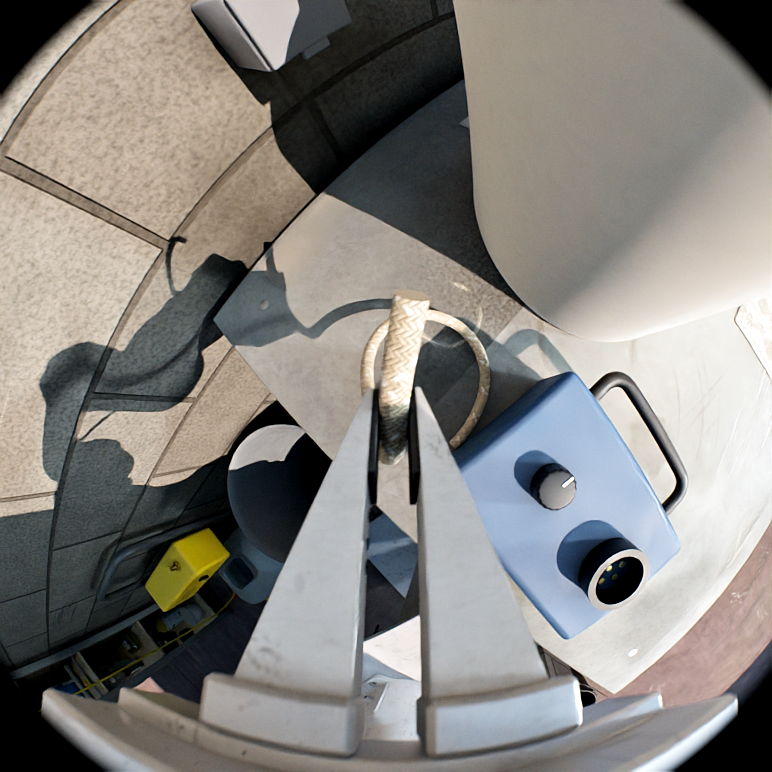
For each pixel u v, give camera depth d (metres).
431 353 0.294
